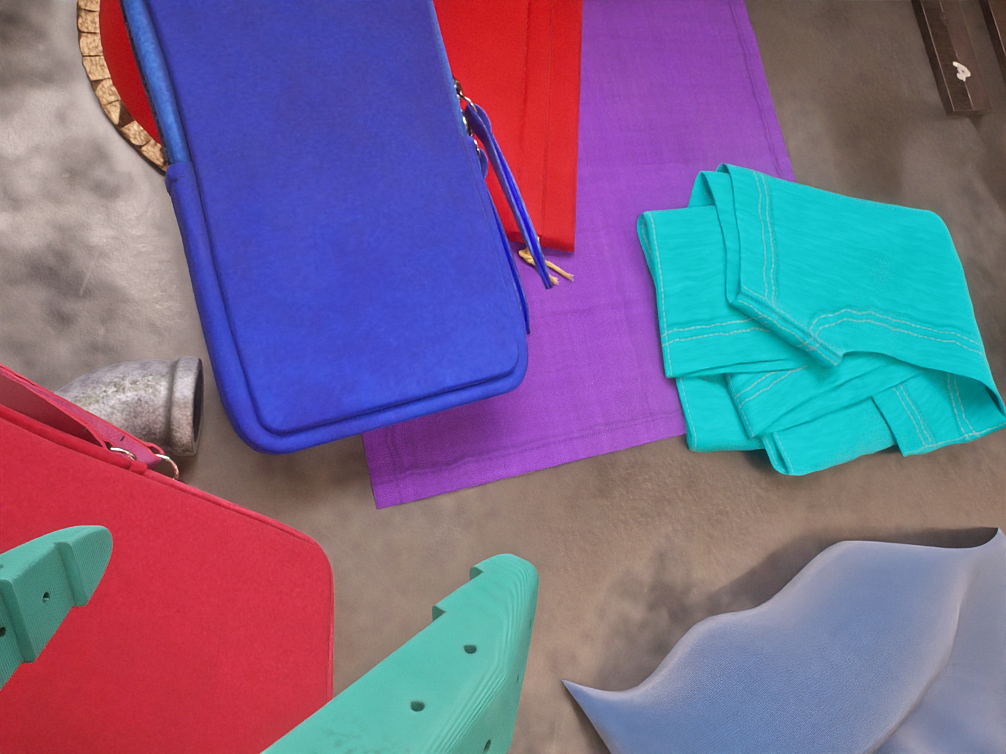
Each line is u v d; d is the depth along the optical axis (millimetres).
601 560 318
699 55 399
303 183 249
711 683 291
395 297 259
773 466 353
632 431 336
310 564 244
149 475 213
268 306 240
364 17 268
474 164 285
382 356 255
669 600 327
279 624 222
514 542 304
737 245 361
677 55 392
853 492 382
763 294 357
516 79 332
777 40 427
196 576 205
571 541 314
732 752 272
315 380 244
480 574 101
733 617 327
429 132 273
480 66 325
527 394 318
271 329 240
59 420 205
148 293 267
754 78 412
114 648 178
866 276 386
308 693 219
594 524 320
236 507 234
